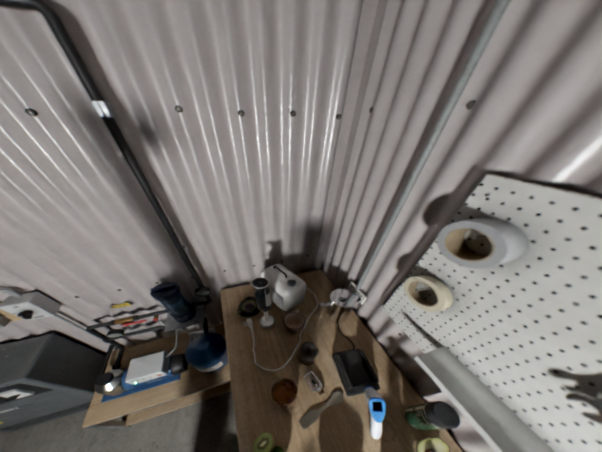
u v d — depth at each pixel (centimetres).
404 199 54.6
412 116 48.7
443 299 46.4
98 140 52.6
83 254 74.6
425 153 45.7
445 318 51.2
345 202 87.2
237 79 51.9
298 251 111.8
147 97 49.6
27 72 42.3
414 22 44.6
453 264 45.8
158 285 90.7
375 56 54.4
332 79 59.3
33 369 83.8
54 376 91.2
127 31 42.1
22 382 80.7
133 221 72.1
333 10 48.8
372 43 53.5
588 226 27.3
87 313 96.1
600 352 29.1
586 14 25.8
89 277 81.8
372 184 67.8
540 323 34.4
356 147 71.1
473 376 47.4
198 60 47.4
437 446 57.7
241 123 59.2
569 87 27.9
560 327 32.3
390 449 58.9
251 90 55.6
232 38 46.6
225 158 64.9
